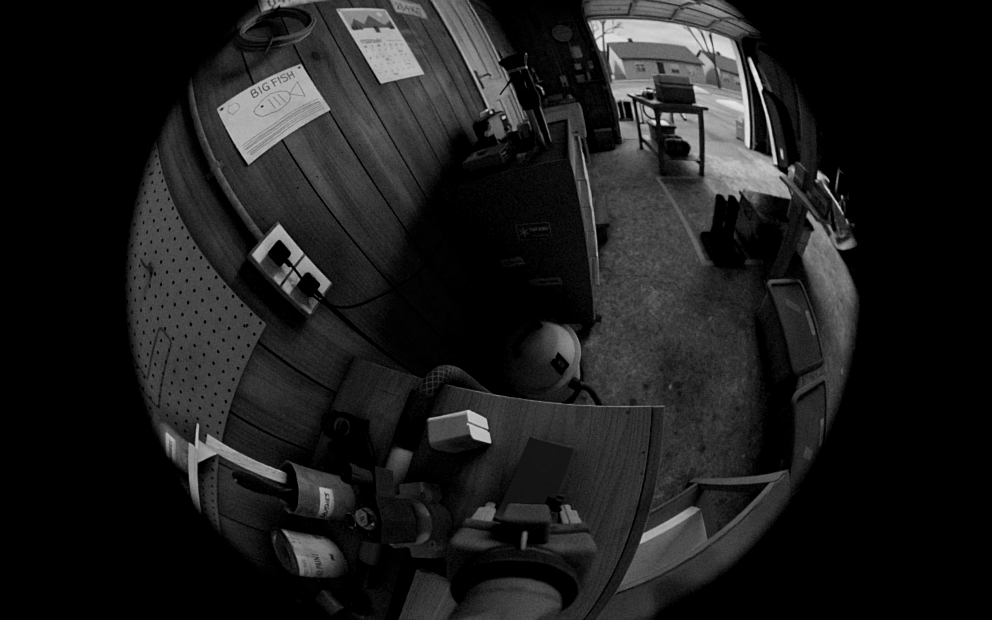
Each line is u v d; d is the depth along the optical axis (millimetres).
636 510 138
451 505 215
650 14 877
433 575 122
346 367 467
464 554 75
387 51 482
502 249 926
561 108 2198
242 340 233
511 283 1076
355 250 511
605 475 186
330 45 286
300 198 365
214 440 88
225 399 170
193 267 139
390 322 607
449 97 851
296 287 342
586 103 2598
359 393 405
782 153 842
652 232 1524
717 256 1102
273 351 307
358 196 510
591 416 244
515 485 182
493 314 1175
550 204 709
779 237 691
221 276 210
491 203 770
